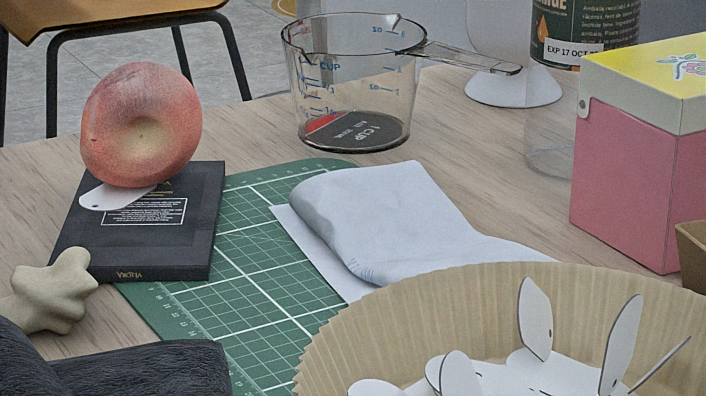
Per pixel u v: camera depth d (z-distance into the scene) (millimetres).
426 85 934
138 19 2088
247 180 775
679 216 659
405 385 571
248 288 653
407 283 576
